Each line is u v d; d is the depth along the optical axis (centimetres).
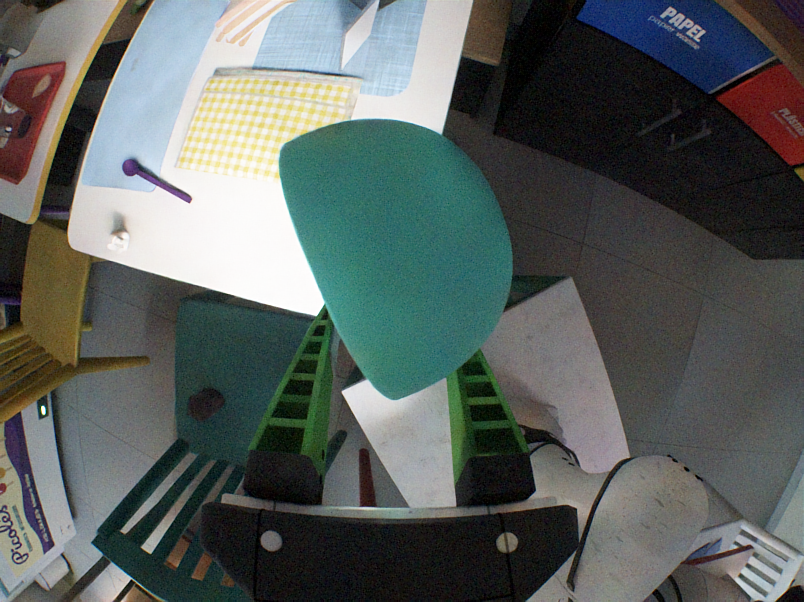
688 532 17.1
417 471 56.6
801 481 114.8
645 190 106.9
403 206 6.2
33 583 101.5
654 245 117.1
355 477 125.0
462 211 6.7
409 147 6.5
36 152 43.9
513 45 109.0
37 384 63.8
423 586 6.9
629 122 71.9
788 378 120.9
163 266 45.6
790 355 119.9
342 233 6.1
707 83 43.5
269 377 78.3
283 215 44.9
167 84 42.9
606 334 120.0
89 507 131.0
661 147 75.5
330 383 13.8
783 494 127.0
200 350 78.1
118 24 68.2
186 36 42.2
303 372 13.4
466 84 89.7
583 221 117.0
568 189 116.2
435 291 6.4
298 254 45.3
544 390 55.3
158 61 42.5
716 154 63.5
